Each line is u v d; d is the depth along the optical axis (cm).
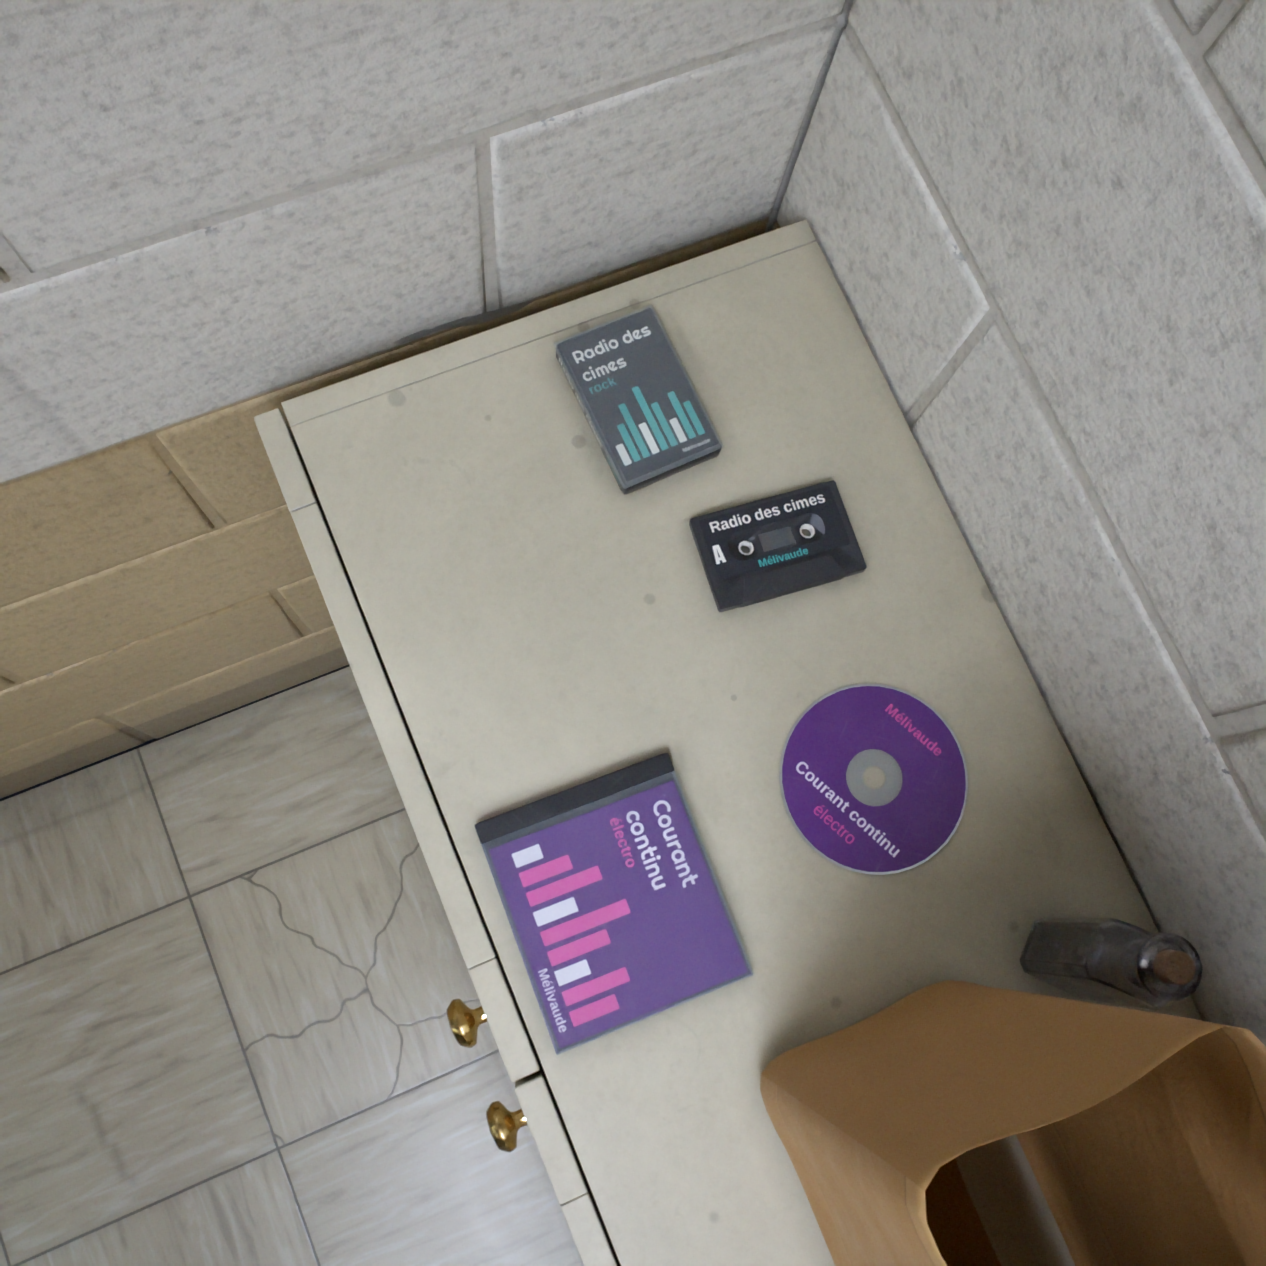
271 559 116.8
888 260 77.4
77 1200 149.9
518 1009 75.7
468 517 79.0
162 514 97.7
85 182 58.9
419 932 159.8
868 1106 53.0
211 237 66.9
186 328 74.1
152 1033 154.7
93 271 65.6
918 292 75.3
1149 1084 53.7
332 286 76.3
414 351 88.8
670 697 77.4
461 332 89.0
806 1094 60.8
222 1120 153.1
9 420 75.8
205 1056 154.6
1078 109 55.0
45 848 158.7
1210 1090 48.6
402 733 75.9
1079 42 53.3
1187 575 60.4
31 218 59.7
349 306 79.3
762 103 76.6
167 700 147.3
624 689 77.3
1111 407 61.0
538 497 79.6
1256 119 45.8
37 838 158.9
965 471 78.3
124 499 92.5
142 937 157.2
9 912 156.7
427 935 159.8
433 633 77.2
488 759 75.7
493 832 73.7
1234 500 55.0
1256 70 45.0
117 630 118.0
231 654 140.1
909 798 76.9
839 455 81.8
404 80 61.2
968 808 77.2
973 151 63.9
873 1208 50.0
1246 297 49.6
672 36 66.5
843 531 79.6
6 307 65.4
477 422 80.5
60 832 159.3
